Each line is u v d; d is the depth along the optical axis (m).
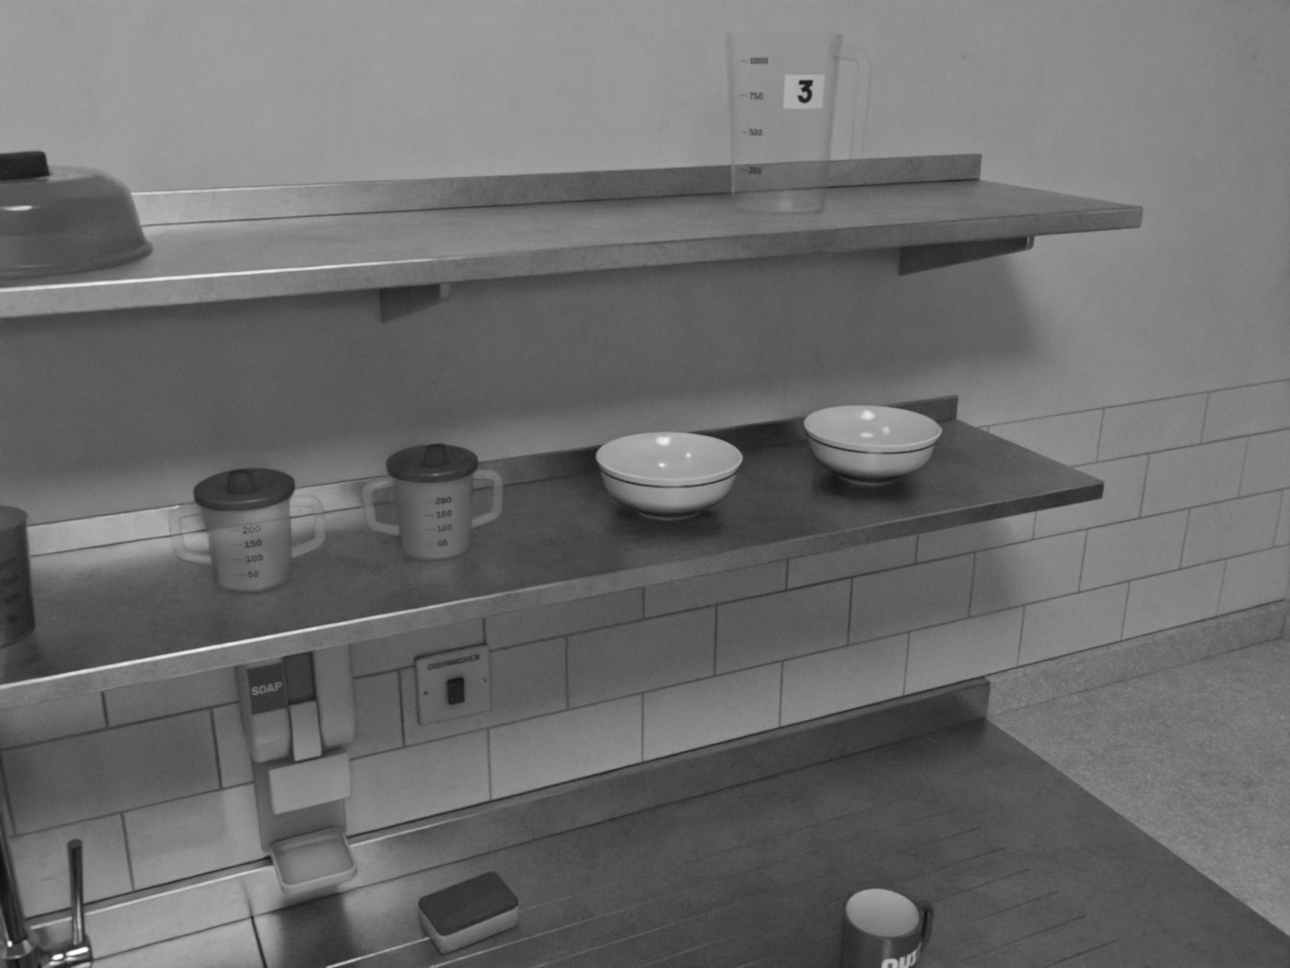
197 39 1.116
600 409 1.404
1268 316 1.822
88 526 1.196
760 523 1.272
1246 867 1.489
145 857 1.336
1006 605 1.773
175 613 1.071
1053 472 1.422
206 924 1.375
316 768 1.283
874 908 1.308
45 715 1.243
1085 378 1.706
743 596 1.569
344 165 1.204
